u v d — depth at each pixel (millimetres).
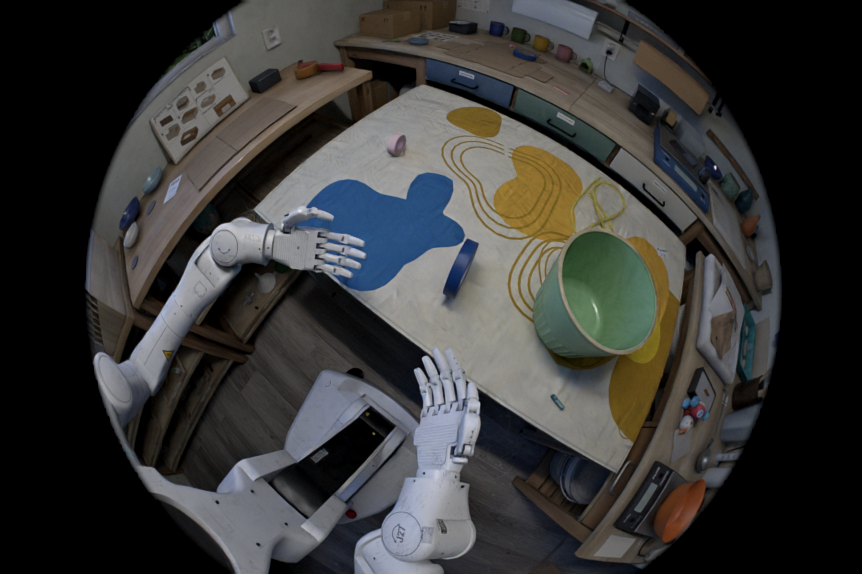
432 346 581
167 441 876
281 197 713
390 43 904
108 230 465
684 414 466
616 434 506
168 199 591
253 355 1278
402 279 630
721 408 459
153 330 316
